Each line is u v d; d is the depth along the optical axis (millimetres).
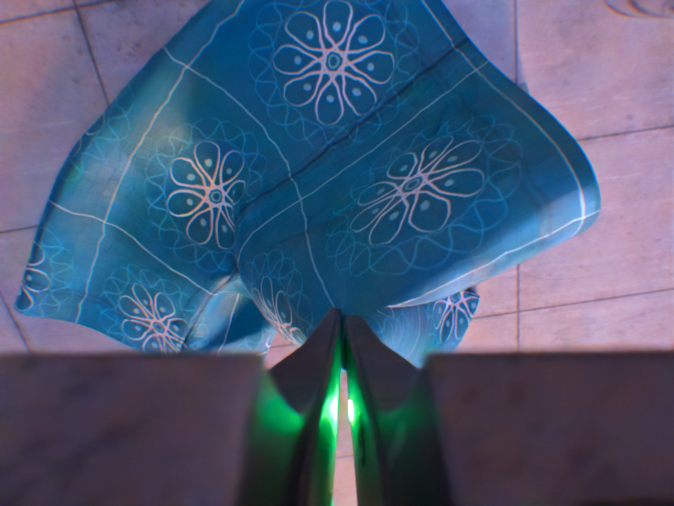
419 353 220
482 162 146
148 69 190
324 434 79
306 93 197
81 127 212
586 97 211
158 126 203
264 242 189
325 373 88
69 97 207
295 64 196
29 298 231
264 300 185
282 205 194
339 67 194
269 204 198
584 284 250
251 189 207
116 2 192
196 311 230
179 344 244
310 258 163
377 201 160
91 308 247
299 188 195
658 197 231
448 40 187
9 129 212
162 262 224
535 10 196
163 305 236
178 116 204
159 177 216
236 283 230
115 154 204
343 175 187
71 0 191
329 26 191
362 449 82
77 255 229
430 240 135
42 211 228
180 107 201
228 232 227
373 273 135
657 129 217
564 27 199
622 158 223
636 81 208
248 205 203
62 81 204
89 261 233
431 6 187
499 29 199
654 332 264
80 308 245
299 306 159
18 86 204
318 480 70
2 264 239
